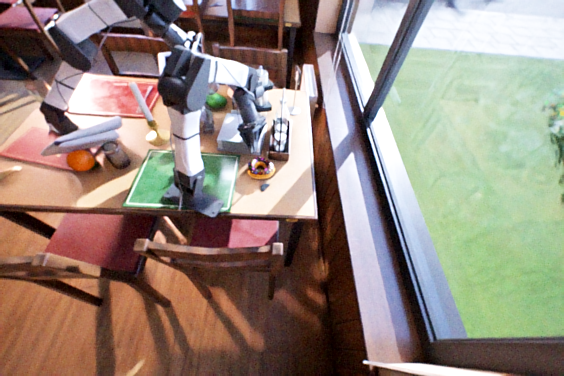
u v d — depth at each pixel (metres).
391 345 0.738
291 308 1.310
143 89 1.113
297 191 0.867
